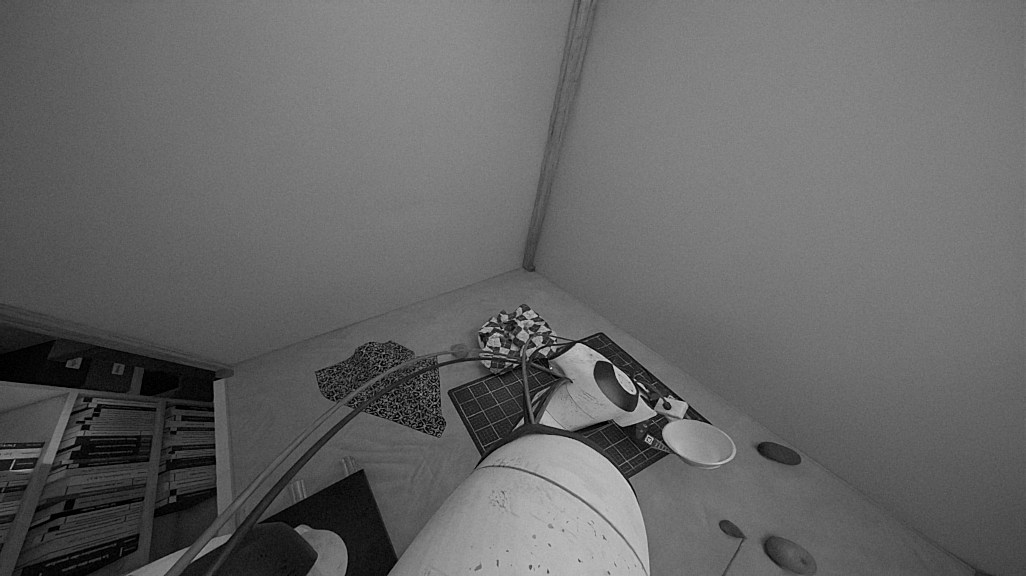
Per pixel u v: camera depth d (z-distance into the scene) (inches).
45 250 13.69
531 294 35.90
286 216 17.91
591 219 25.19
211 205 15.42
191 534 34.72
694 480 20.55
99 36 9.60
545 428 6.71
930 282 11.84
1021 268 10.00
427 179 20.55
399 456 21.69
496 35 15.04
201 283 19.02
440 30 13.76
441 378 26.79
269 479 20.51
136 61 10.37
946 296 11.72
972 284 11.03
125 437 31.67
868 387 15.87
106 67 10.18
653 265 22.75
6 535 20.87
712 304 20.60
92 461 27.85
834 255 13.73
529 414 7.30
